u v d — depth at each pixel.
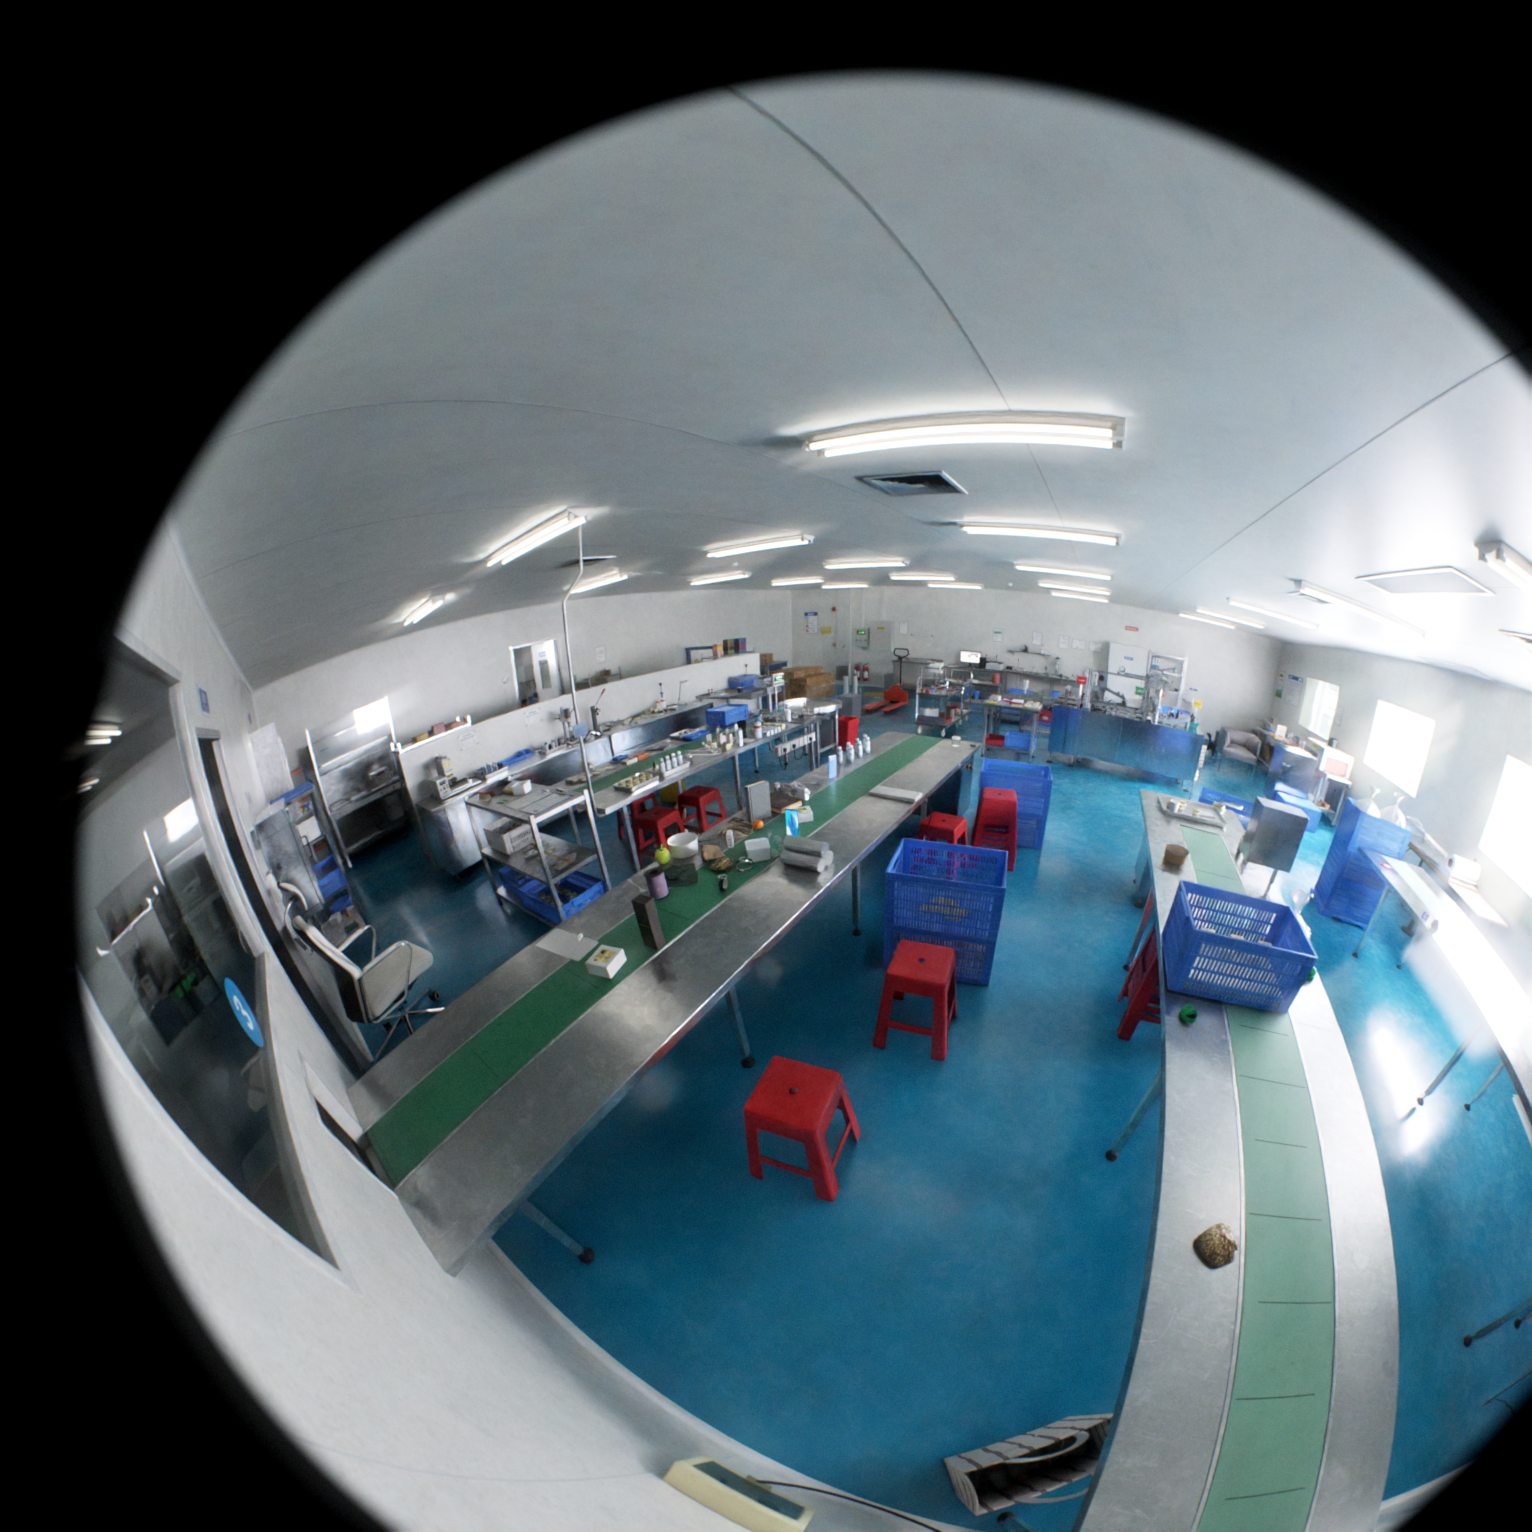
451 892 3.446
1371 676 4.475
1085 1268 1.382
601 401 0.839
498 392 0.561
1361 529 1.099
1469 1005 2.180
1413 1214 1.104
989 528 3.154
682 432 1.243
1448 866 2.519
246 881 1.106
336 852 2.170
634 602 7.832
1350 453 0.631
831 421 1.320
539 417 0.794
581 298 0.347
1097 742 6.344
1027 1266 1.417
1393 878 2.476
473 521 1.464
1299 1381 0.432
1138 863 3.691
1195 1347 0.602
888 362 0.874
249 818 1.072
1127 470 1.519
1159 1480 0.351
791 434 1.427
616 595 7.379
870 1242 1.521
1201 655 9.028
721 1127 1.925
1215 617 7.240
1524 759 1.682
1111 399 0.922
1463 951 1.670
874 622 11.609
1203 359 0.553
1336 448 0.651
